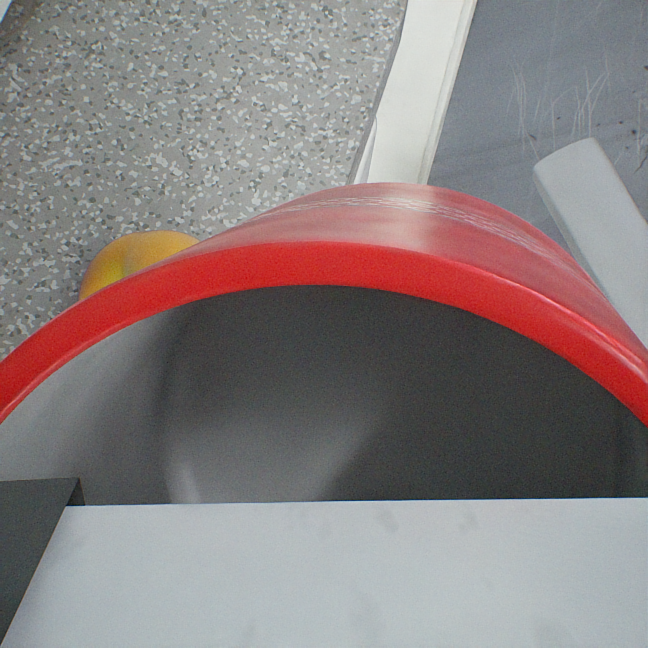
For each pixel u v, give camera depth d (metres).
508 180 1.631
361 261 0.096
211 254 0.098
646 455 0.156
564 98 1.688
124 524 0.056
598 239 0.753
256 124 0.583
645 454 0.157
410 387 0.190
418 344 0.189
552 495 0.191
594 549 0.050
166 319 0.163
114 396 0.158
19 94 0.582
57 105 0.581
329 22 0.609
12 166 0.567
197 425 0.195
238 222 0.562
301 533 0.053
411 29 0.908
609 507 0.057
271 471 0.195
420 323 0.188
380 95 0.624
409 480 0.193
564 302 0.097
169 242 0.482
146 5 0.606
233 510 0.058
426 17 0.890
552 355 0.187
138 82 0.589
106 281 0.493
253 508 0.058
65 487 0.060
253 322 0.191
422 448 0.192
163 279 0.098
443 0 0.868
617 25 1.741
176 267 0.098
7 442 0.112
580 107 1.683
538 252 0.134
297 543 0.051
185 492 0.197
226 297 0.190
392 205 0.136
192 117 0.583
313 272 0.097
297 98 0.590
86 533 0.054
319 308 0.190
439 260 0.096
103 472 0.163
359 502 0.059
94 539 0.053
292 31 0.606
